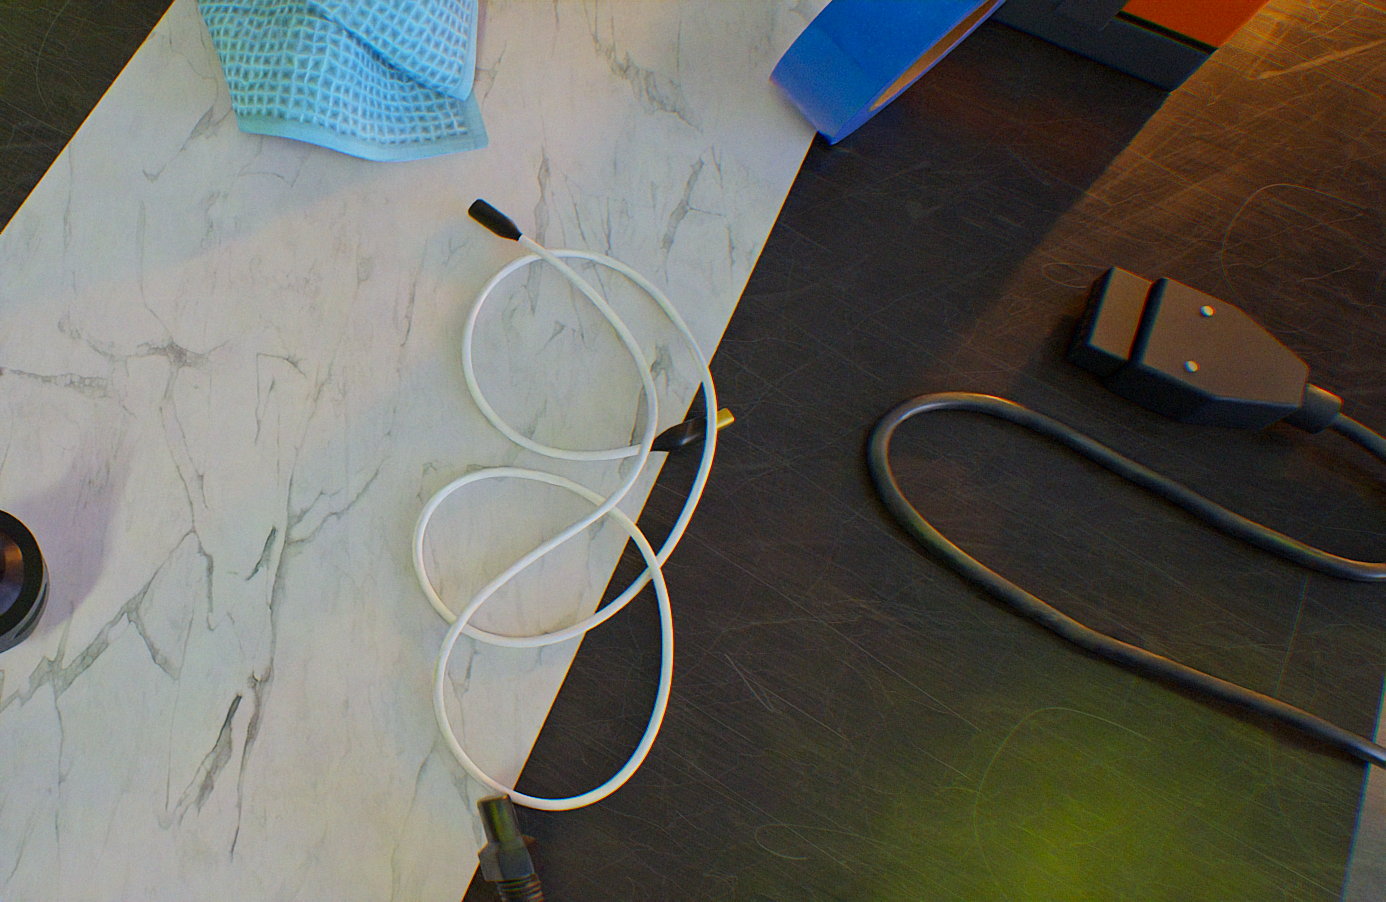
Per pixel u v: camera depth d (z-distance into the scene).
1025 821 0.568
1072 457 0.639
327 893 0.548
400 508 0.618
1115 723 0.587
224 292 0.664
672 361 0.652
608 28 0.737
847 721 0.584
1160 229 0.693
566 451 0.626
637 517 0.618
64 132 0.702
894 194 0.698
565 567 0.608
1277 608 0.610
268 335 0.655
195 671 0.585
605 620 0.601
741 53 0.731
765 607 0.605
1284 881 0.561
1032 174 0.705
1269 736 0.586
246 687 0.583
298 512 0.617
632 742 0.578
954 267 0.681
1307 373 0.630
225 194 0.688
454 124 0.705
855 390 0.651
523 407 0.641
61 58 0.722
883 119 0.718
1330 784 0.578
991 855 0.562
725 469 0.632
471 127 0.704
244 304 0.661
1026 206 0.697
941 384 0.653
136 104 0.711
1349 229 0.695
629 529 0.610
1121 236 0.690
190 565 0.605
